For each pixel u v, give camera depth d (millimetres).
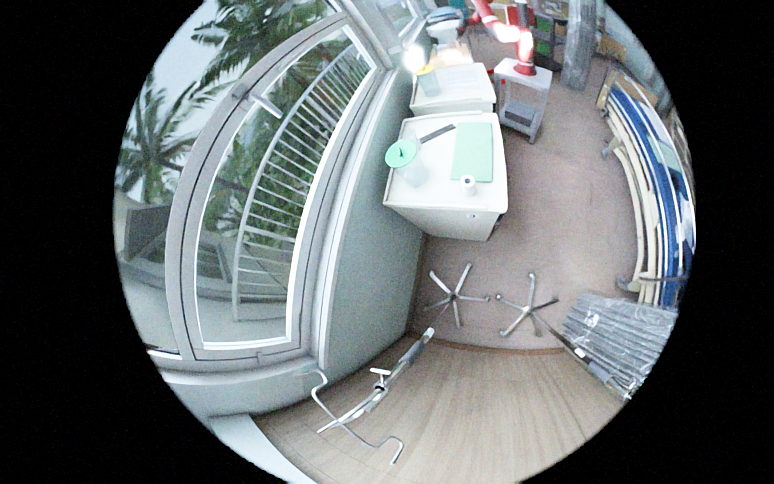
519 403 281
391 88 701
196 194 159
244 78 188
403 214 788
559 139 1114
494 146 551
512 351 802
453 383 544
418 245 1281
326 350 414
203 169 168
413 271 1222
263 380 188
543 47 1253
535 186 1148
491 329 977
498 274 1100
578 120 1019
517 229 1134
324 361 395
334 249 500
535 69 707
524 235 1096
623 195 640
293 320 394
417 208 623
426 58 1286
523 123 1163
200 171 170
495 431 164
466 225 778
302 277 449
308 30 276
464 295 1156
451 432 213
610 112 463
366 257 687
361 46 547
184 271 117
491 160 533
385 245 827
